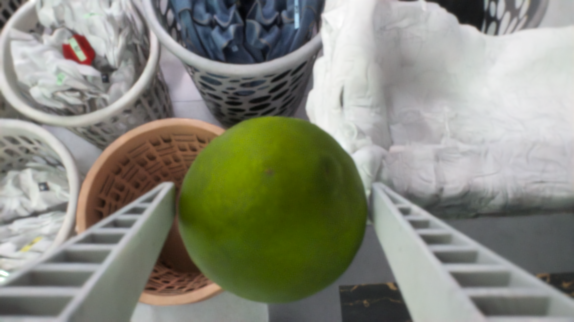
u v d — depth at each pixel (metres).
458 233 0.111
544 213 0.848
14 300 0.083
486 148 0.671
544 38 0.770
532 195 0.677
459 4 1.099
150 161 1.054
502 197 0.658
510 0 1.130
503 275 0.093
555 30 0.773
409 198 0.607
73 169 0.983
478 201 0.658
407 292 0.112
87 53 1.092
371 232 0.502
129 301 0.106
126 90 1.124
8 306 0.083
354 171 0.148
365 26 0.592
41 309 0.083
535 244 0.500
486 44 0.781
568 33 0.768
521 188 0.668
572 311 0.079
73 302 0.079
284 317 0.472
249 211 0.127
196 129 0.966
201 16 0.959
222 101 1.186
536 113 0.737
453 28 0.693
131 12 1.080
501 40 0.795
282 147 0.135
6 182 1.136
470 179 0.646
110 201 0.991
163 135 0.991
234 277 0.139
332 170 0.137
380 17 0.623
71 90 1.044
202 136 0.998
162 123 0.958
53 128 1.445
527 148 0.679
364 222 0.146
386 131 0.616
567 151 0.689
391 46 0.672
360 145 0.574
